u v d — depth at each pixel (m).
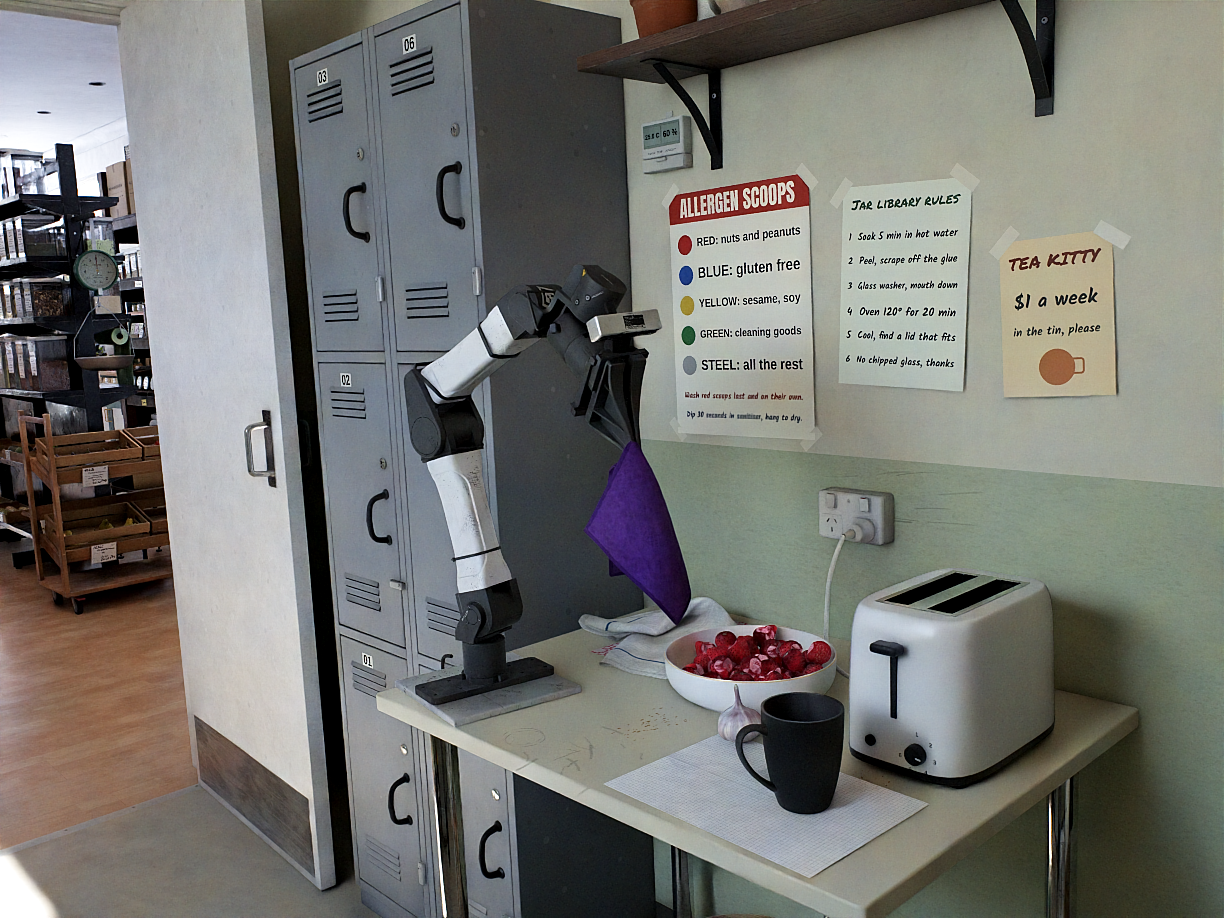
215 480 2.614
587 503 1.945
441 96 1.771
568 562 1.924
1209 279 1.277
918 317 1.558
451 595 1.939
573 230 1.875
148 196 2.730
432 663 2.016
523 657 1.710
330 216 2.080
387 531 2.074
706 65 1.729
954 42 1.470
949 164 1.498
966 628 1.174
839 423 1.688
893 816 1.134
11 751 3.330
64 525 5.086
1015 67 1.414
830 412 1.698
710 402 1.871
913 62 1.518
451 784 1.575
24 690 3.892
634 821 1.183
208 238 2.454
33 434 6.064
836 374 1.680
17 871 2.587
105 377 9.907
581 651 1.727
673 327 1.921
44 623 4.774
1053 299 1.412
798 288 1.707
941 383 1.543
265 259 2.228
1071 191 1.381
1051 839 1.416
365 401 2.072
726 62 1.714
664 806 1.179
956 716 1.175
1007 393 1.472
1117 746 1.429
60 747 3.345
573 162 1.864
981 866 1.603
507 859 1.916
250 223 2.264
